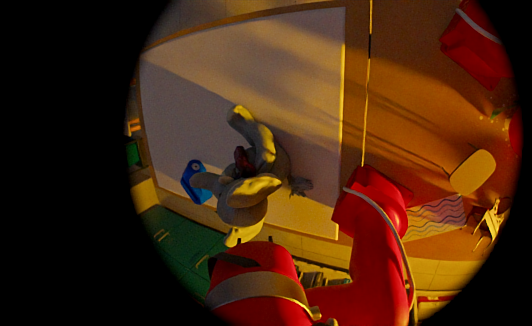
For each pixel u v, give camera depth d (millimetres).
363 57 344
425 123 341
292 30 367
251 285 95
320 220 466
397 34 317
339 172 417
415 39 310
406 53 321
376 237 255
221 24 408
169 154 587
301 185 422
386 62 335
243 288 93
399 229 328
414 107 340
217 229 1891
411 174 373
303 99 398
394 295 173
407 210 393
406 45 317
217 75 446
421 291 1301
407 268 214
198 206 1890
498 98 290
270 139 371
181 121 526
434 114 333
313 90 387
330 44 354
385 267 206
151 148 619
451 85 312
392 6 307
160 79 515
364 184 335
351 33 339
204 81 462
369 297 174
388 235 261
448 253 391
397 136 362
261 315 77
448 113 325
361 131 380
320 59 367
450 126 329
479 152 282
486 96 297
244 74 423
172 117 535
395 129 360
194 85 476
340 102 377
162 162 614
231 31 405
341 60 356
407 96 339
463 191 305
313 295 208
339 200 383
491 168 281
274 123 433
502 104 290
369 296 175
